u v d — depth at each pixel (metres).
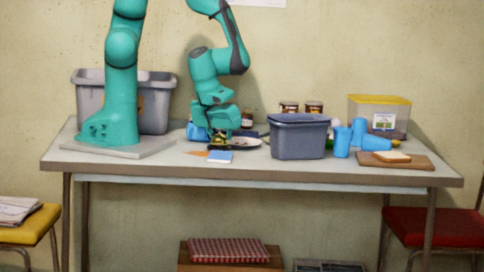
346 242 3.941
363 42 3.772
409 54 3.794
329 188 3.072
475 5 3.769
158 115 3.387
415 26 3.772
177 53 3.736
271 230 3.910
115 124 3.111
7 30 3.678
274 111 3.808
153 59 3.736
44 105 3.747
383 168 3.091
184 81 3.761
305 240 3.928
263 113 3.807
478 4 3.769
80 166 2.939
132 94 3.126
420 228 3.451
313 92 3.802
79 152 3.068
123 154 3.029
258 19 3.728
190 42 3.731
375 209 3.919
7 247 3.165
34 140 3.773
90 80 3.313
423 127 3.859
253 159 3.112
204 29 3.723
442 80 3.824
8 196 3.474
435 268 3.989
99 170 2.945
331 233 3.929
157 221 3.873
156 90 3.361
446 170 3.115
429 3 3.756
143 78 3.610
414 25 3.771
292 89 3.794
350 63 3.787
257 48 3.752
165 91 3.367
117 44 2.999
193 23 3.716
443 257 3.981
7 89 3.725
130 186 3.836
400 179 3.010
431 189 3.095
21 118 3.752
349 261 3.791
